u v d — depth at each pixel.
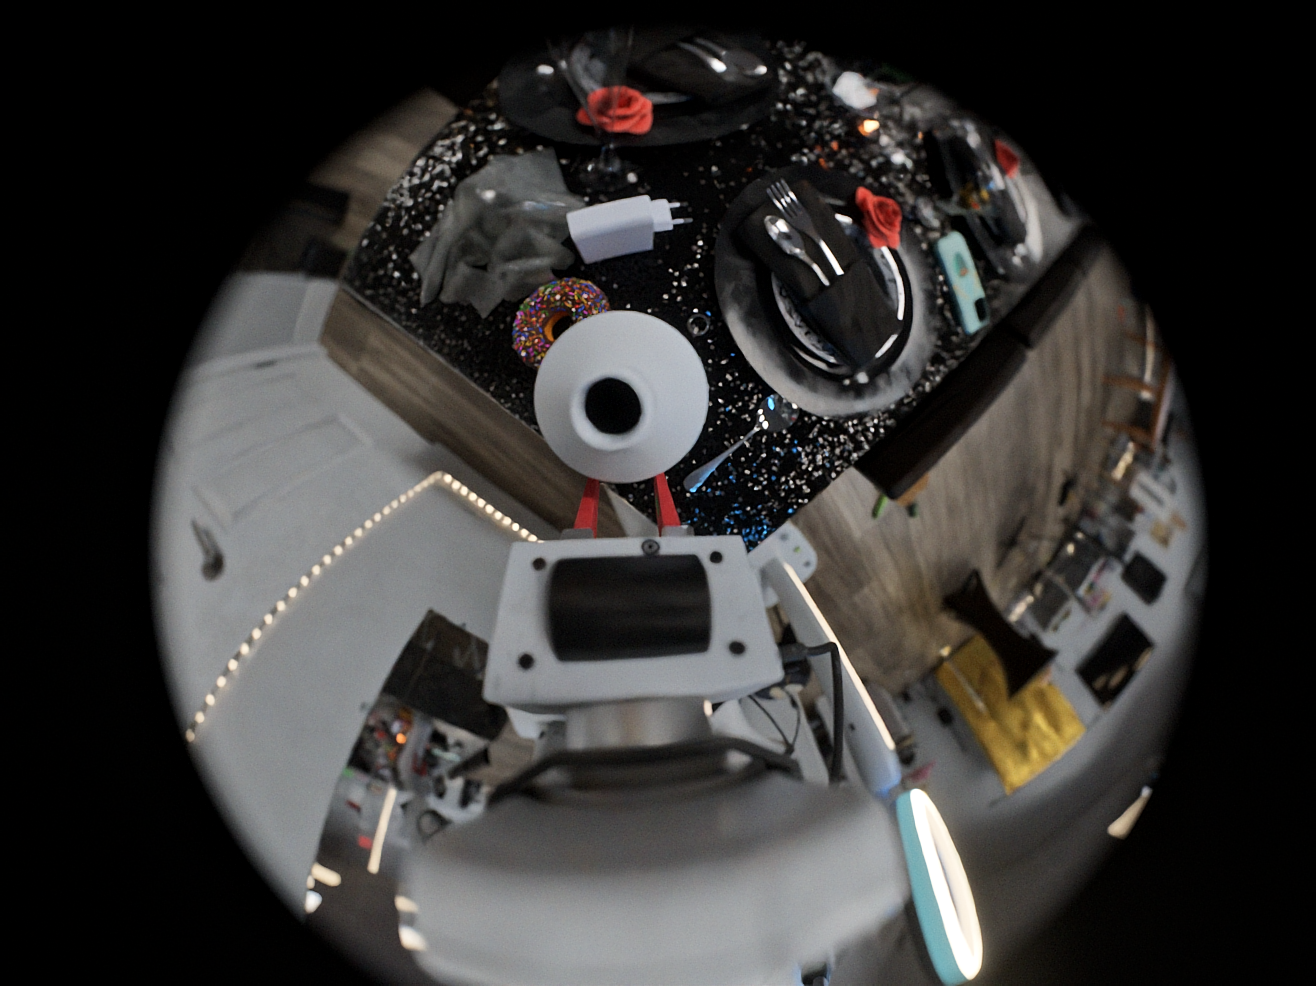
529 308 0.193
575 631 0.080
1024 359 0.221
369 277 0.137
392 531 0.580
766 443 0.345
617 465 0.119
